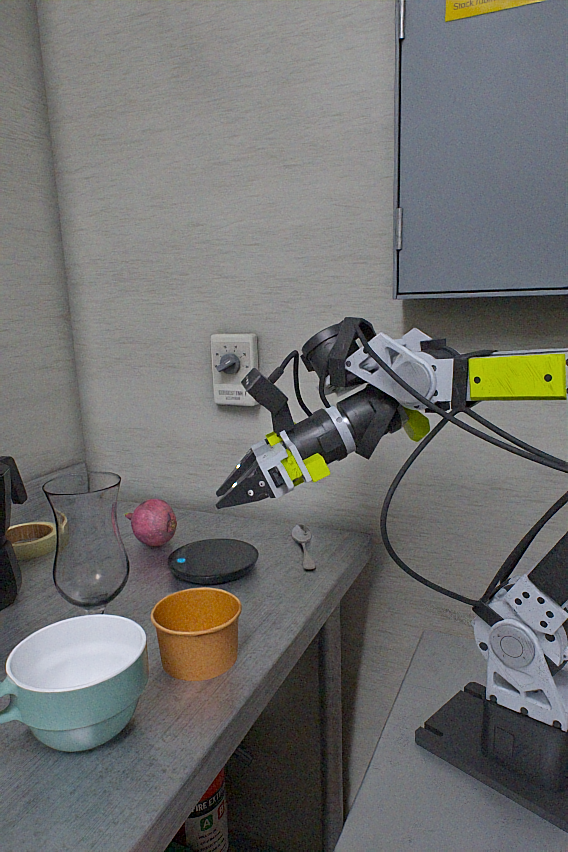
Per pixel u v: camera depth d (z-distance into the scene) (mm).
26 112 1044
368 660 1057
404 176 769
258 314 1003
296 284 964
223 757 556
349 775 1126
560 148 694
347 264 924
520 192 720
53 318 1127
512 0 683
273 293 984
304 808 1187
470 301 863
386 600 1018
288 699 1147
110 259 1100
